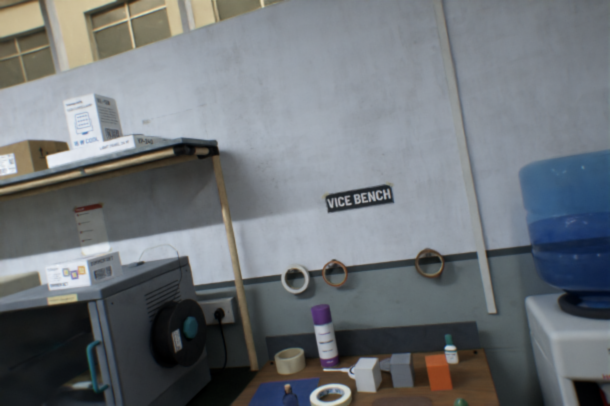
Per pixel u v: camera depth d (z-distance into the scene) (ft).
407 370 3.992
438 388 3.858
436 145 4.641
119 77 5.724
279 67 5.080
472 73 4.486
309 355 5.069
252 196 5.307
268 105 5.156
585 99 4.217
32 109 6.179
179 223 5.633
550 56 4.273
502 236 4.524
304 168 5.086
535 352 4.271
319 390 4.107
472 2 4.435
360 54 4.799
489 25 4.406
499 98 4.431
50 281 4.164
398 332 4.747
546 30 4.266
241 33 5.184
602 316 3.504
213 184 5.448
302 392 4.255
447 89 4.567
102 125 4.968
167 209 5.668
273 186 5.217
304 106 5.029
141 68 5.617
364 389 4.060
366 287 4.981
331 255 5.073
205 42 5.328
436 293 4.760
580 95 4.226
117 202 5.885
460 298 4.692
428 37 4.582
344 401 3.850
